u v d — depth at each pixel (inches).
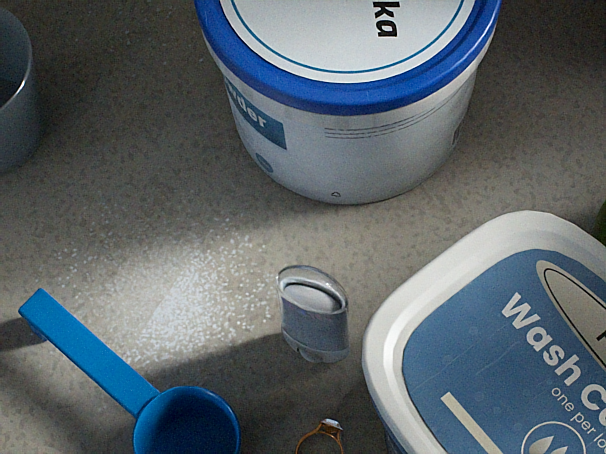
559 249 21.82
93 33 27.53
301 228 26.00
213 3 22.98
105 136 26.71
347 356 25.11
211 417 24.57
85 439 24.57
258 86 22.52
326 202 26.10
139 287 25.60
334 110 22.41
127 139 26.68
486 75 27.13
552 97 26.96
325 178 25.14
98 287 25.60
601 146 26.58
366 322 25.34
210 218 26.08
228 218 26.08
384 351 21.17
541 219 21.93
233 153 26.56
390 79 22.46
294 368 25.03
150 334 25.27
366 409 24.75
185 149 26.60
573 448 20.66
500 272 21.67
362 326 25.31
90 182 26.36
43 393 24.88
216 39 22.66
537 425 20.79
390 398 20.90
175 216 26.10
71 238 25.95
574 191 26.24
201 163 26.49
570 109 26.86
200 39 27.46
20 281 25.65
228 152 26.57
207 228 26.01
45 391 24.89
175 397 24.00
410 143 24.35
